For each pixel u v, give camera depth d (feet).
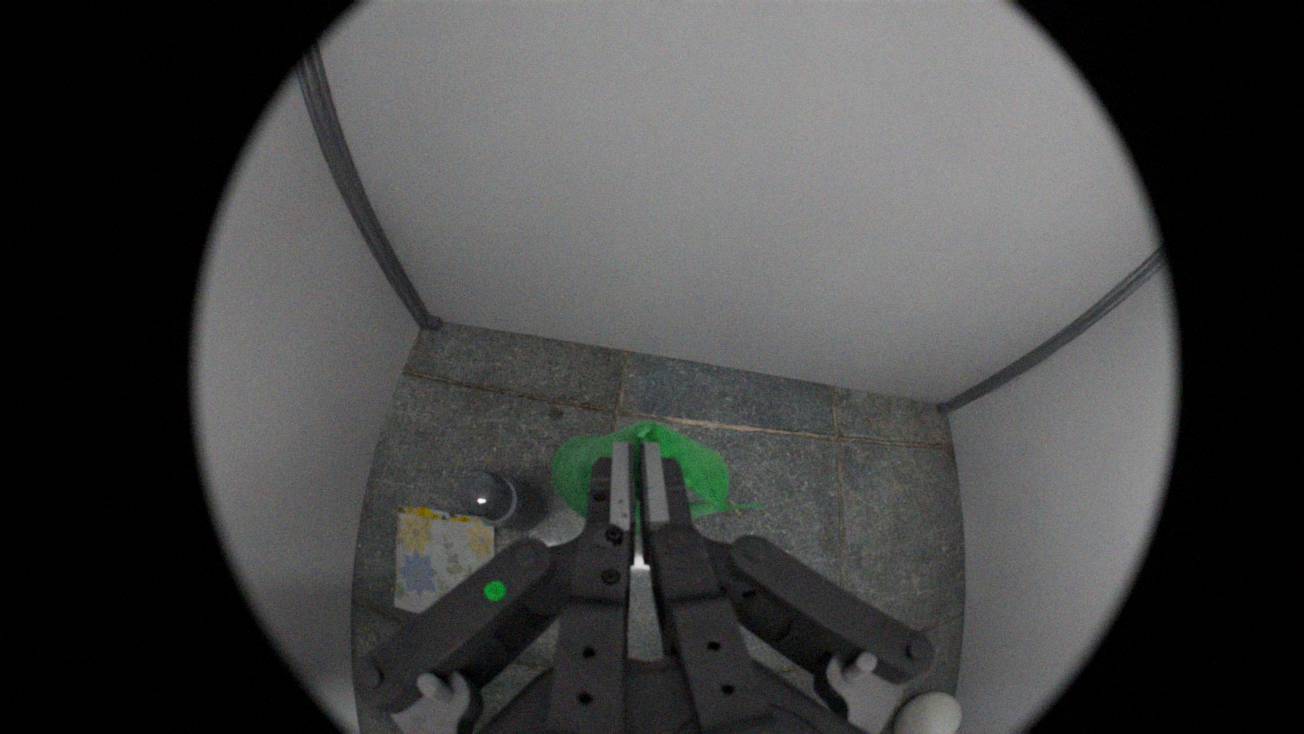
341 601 0.716
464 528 1.115
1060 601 0.721
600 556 0.229
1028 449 1.267
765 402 1.703
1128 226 0.437
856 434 1.738
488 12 0.374
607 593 0.201
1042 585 0.881
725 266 1.122
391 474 1.119
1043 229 0.676
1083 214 0.538
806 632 0.197
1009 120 0.441
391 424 1.213
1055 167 0.473
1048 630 0.701
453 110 0.588
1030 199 0.610
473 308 1.398
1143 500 0.444
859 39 0.425
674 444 0.425
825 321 1.337
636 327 1.482
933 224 0.824
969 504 1.616
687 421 1.568
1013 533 1.214
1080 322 0.953
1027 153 0.492
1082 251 0.660
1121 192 0.366
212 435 0.260
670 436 0.428
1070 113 0.307
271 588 0.363
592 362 1.597
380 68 0.398
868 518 1.524
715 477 0.453
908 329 1.314
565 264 1.148
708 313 1.361
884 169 0.710
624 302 1.331
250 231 0.330
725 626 0.173
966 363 1.498
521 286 1.260
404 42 0.363
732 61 0.532
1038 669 0.616
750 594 0.239
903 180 0.723
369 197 0.776
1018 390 1.407
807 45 0.469
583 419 1.464
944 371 1.598
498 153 0.736
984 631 1.112
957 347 1.380
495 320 1.482
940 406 1.947
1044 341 1.196
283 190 0.406
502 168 0.782
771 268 1.109
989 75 0.368
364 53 0.334
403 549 0.991
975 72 0.380
